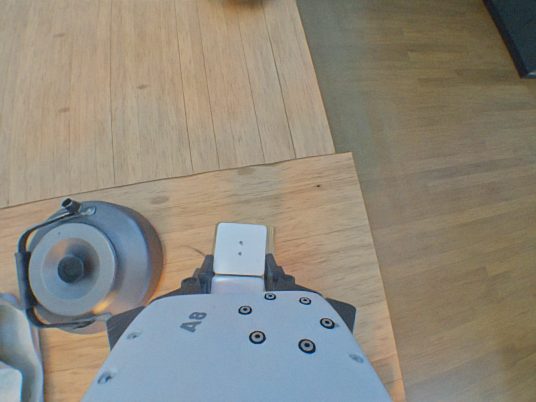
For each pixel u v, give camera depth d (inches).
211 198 11.03
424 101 57.33
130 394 1.97
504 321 50.35
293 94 14.65
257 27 15.21
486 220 53.97
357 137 53.14
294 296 4.19
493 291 51.19
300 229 11.30
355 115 54.04
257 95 14.34
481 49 63.80
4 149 11.96
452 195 53.82
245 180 11.37
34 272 7.67
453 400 45.96
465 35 63.88
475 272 51.37
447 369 46.93
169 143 13.20
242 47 14.80
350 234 11.56
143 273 8.80
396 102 56.14
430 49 60.78
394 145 54.01
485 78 61.84
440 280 49.98
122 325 3.83
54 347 9.14
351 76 55.77
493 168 56.79
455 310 49.29
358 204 11.86
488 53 63.95
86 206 8.90
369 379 2.35
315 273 11.04
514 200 56.10
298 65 15.06
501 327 50.01
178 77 13.93
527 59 59.32
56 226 8.48
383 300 11.22
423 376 46.10
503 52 65.14
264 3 15.64
